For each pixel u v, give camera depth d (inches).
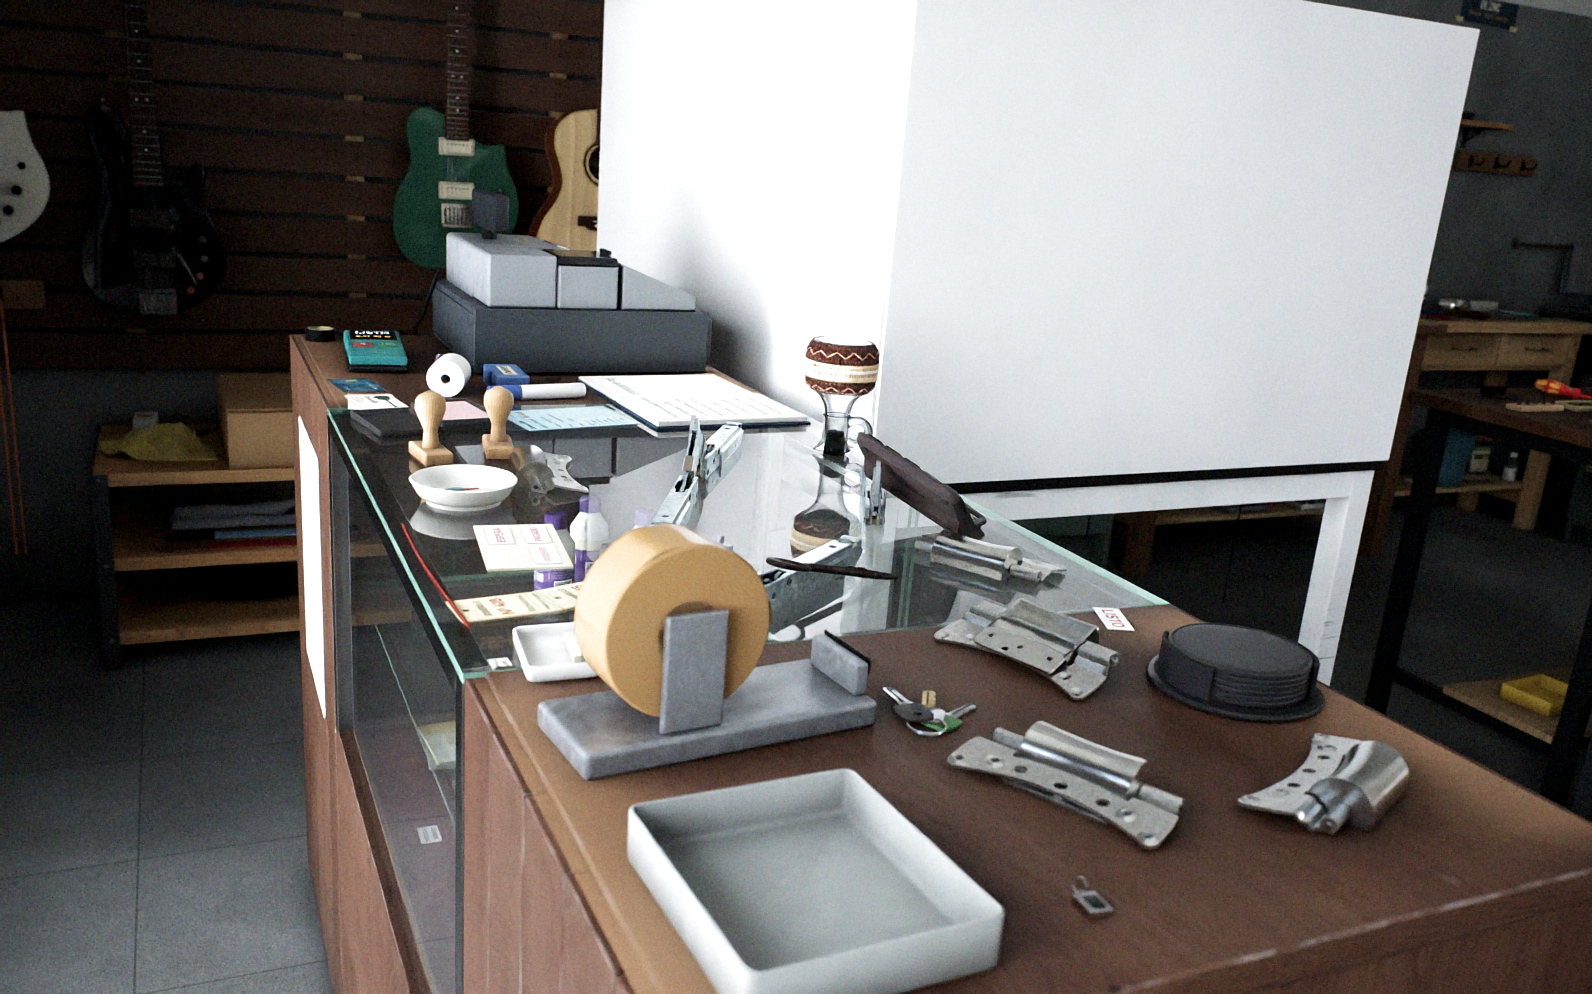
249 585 130.95
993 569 45.31
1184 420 80.24
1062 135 70.38
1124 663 38.68
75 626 128.10
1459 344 190.96
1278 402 83.34
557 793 28.61
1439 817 30.80
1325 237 81.00
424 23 132.86
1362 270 83.24
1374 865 28.40
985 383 72.87
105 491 114.54
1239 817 30.02
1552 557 195.64
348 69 129.79
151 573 133.69
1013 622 39.54
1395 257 84.21
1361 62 78.18
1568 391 123.55
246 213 131.03
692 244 91.59
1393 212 82.96
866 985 22.28
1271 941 25.27
